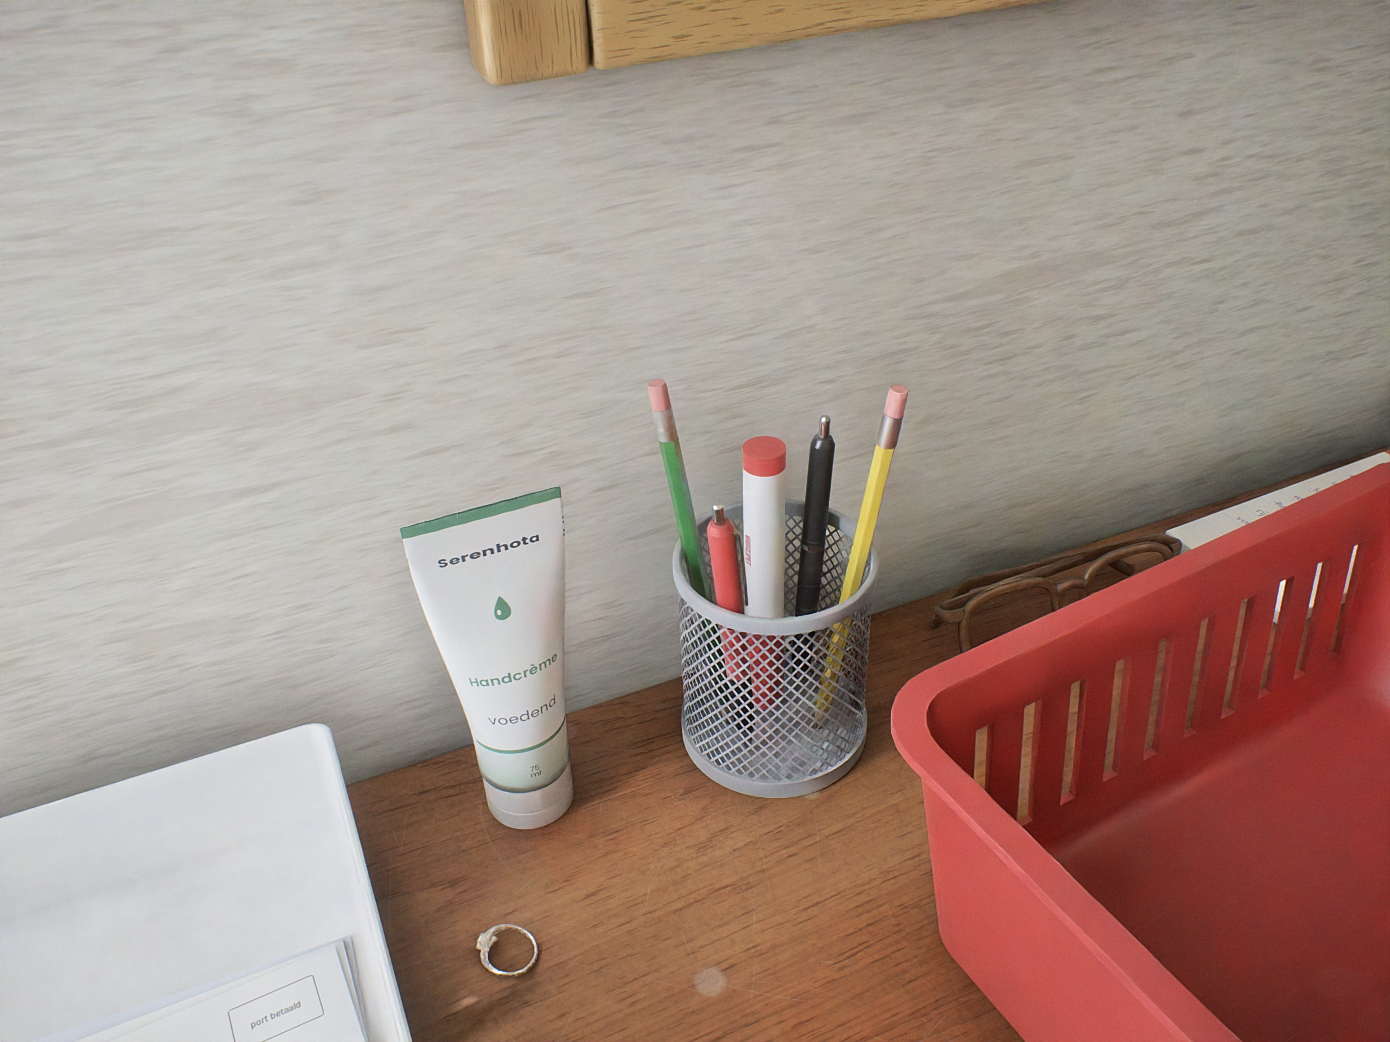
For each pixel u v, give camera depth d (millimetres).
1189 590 435
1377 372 677
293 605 469
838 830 482
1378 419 703
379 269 411
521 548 429
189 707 475
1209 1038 288
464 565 423
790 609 586
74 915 457
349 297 412
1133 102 503
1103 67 488
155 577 439
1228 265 581
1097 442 612
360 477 451
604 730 532
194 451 419
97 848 452
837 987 424
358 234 401
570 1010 421
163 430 410
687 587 456
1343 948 425
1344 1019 403
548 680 453
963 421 565
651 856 474
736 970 432
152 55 349
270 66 363
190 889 465
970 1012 415
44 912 455
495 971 432
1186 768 488
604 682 561
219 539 441
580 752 522
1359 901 440
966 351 541
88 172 358
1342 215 594
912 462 566
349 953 437
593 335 459
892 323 515
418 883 468
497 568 428
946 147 478
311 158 382
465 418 455
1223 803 480
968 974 419
